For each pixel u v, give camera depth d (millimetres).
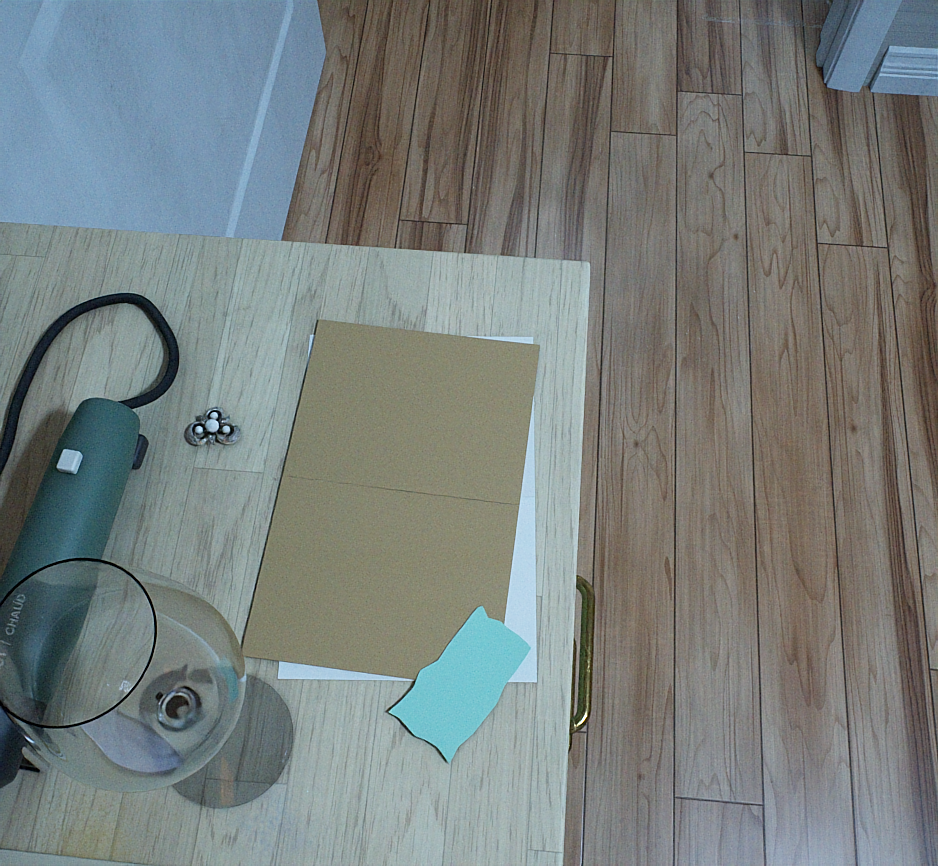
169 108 1161
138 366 638
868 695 1397
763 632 1434
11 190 839
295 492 600
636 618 1444
